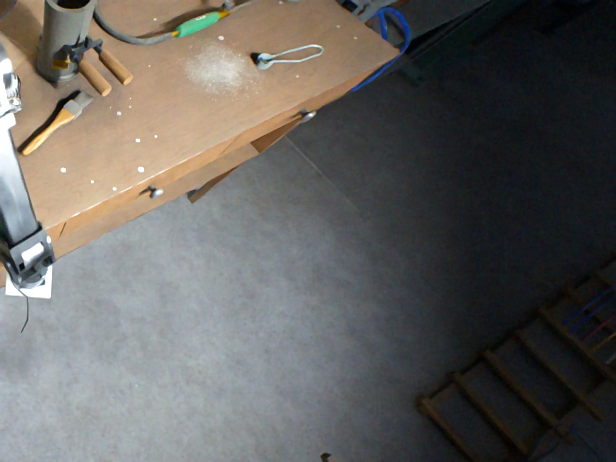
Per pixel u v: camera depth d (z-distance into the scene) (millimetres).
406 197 1647
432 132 1784
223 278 1502
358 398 1330
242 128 721
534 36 2036
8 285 587
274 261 1530
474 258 1537
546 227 1592
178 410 1315
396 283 1495
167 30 825
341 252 1546
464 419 1305
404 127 1796
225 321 1435
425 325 1431
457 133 1782
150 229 1585
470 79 1915
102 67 782
